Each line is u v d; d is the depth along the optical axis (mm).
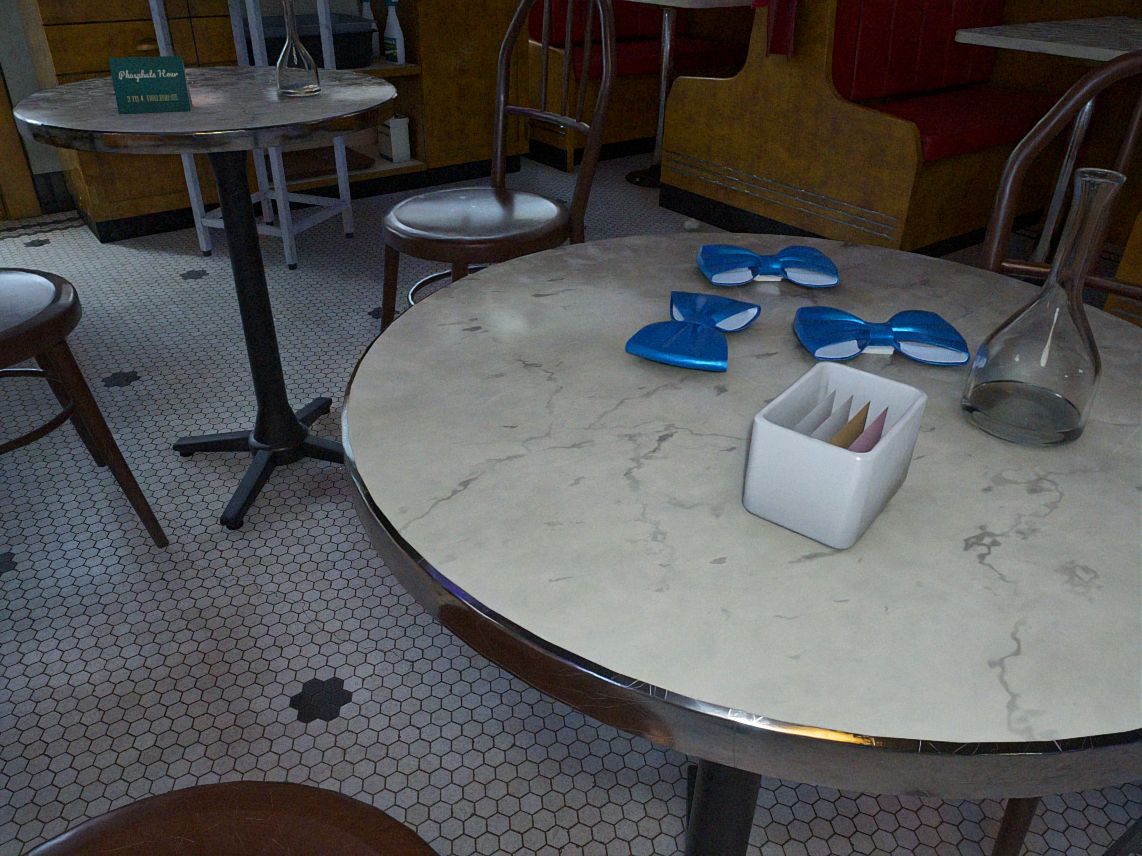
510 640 366
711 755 338
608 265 737
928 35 2952
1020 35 2281
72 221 3154
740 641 356
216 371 2143
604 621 365
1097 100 2286
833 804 1120
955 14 3003
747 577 391
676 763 1171
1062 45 2143
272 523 1615
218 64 2875
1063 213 2447
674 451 482
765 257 709
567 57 1764
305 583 1473
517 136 3713
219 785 612
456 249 1633
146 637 1356
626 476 460
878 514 428
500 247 1640
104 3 2609
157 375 2120
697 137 3145
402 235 1672
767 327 631
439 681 1290
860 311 660
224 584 1467
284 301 2534
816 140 2735
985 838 1080
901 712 325
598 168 3927
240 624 1385
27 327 1272
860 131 2599
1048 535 421
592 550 406
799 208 2867
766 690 334
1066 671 344
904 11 2829
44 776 1134
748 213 3056
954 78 3136
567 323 631
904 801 1125
